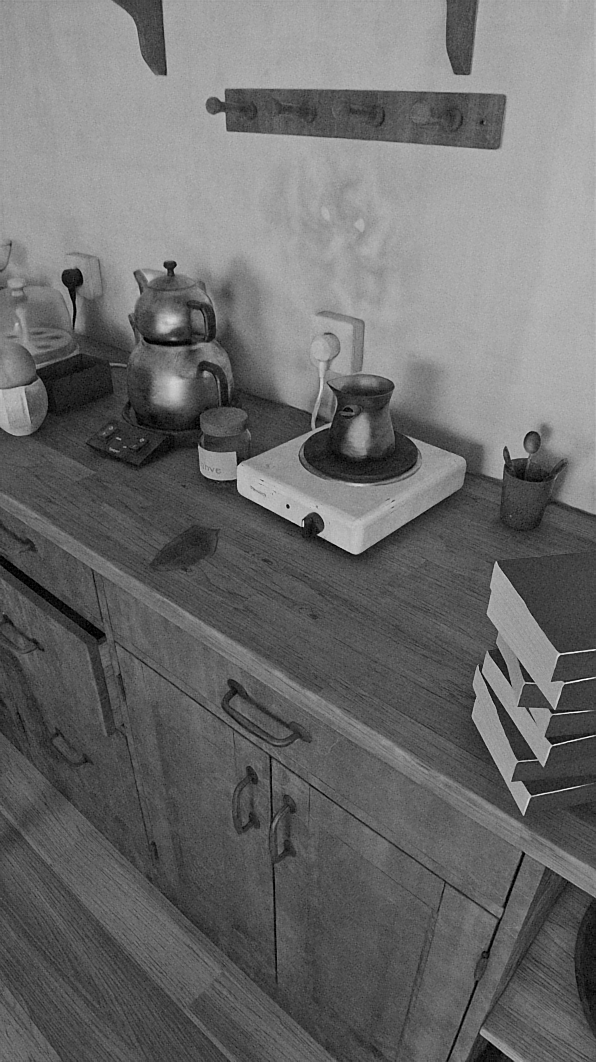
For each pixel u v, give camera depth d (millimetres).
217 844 1060
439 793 603
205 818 1046
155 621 868
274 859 857
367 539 838
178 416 1082
